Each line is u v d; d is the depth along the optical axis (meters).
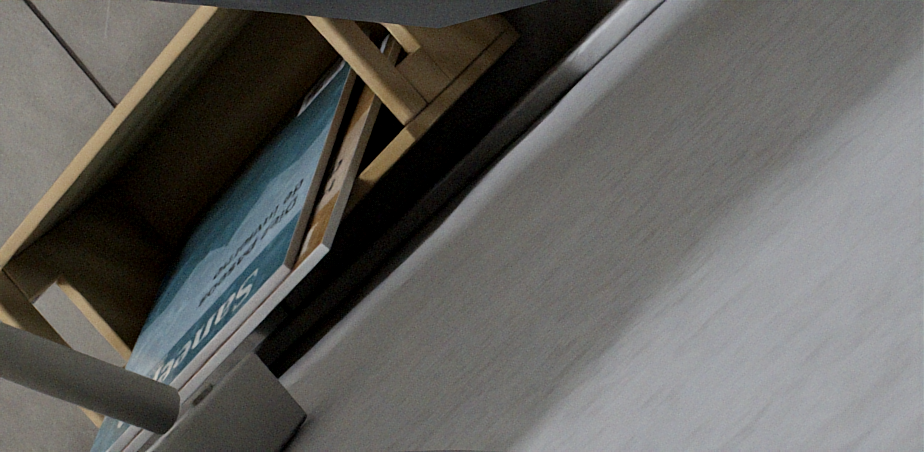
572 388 0.301
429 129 1.090
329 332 0.993
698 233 0.326
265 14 1.194
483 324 0.469
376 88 0.992
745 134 0.378
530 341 0.381
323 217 0.972
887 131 0.268
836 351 0.197
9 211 1.315
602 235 0.427
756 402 0.206
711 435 0.209
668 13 0.916
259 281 0.970
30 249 1.164
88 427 1.358
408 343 0.587
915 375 0.170
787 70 0.406
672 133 0.482
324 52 1.191
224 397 0.615
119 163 1.217
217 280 1.060
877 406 0.171
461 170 1.100
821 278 0.228
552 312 0.390
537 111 1.074
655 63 0.721
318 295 1.158
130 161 1.256
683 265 0.312
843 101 0.318
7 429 1.382
